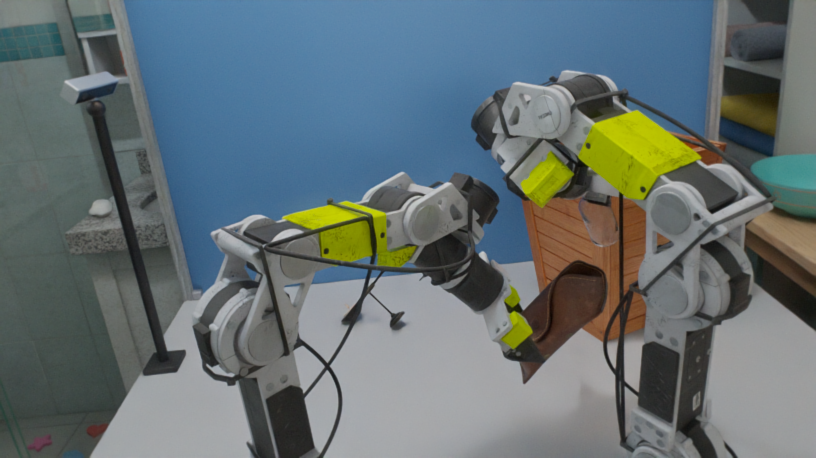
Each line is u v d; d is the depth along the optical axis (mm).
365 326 1206
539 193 626
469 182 715
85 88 941
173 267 1545
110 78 997
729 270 536
